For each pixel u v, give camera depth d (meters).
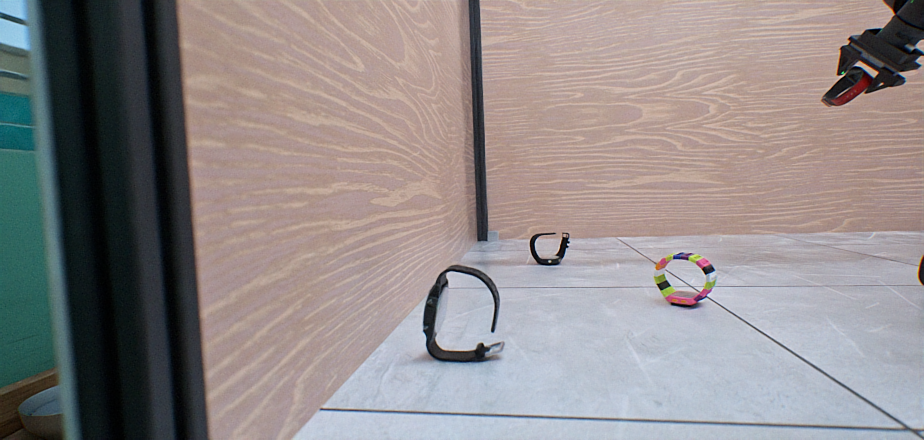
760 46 1.234
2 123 0.790
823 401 0.330
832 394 0.340
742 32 1.238
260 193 0.281
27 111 0.818
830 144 1.225
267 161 0.289
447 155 0.909
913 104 1.191
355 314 0.422
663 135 1.284
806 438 0.285
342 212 0.400
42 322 0.804
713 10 1.245
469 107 1.261
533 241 0.919
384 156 0.519
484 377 0.394
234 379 0.251
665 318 0.540
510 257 1.032
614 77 1.293
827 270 0.767
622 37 1.283
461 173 1.082
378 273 0.488
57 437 0.686
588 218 1.328
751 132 1.251
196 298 0.184
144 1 0.171
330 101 0.383
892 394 0.337
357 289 0.429
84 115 0.160
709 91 1.260
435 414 0.333
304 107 0.339
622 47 1.285
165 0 0.173
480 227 1.346
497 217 1.366
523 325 0.534
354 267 0.423
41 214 0.807
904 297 0.589
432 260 0.747
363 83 0.460
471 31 1.313
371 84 0.484
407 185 0.611
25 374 0.774
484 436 0.302
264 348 0.280
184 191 0.180
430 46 0.781
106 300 0.166
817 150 1.230
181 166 0.179
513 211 1.358
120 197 0.156
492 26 1.333
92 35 0.154
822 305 0.567
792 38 1.222
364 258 0.449
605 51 1.292
